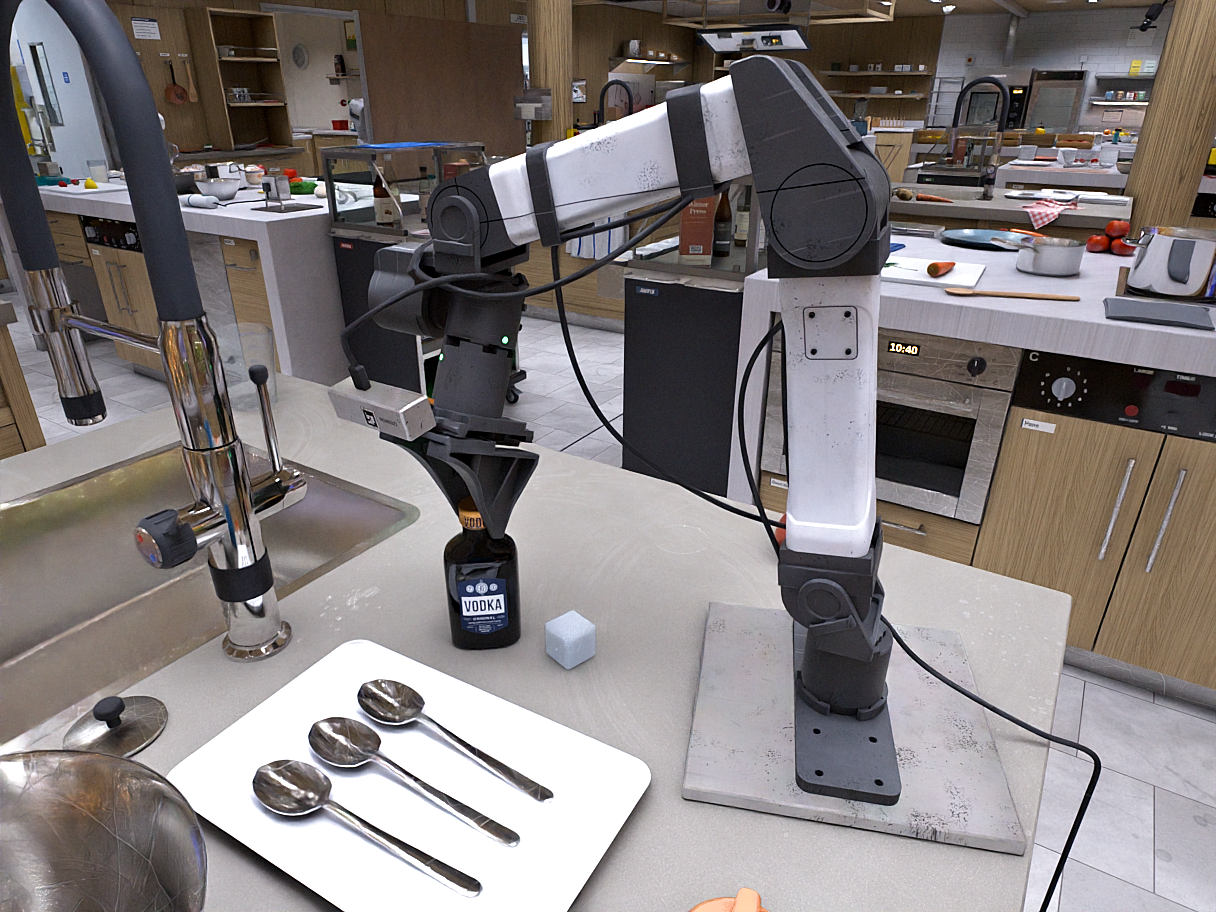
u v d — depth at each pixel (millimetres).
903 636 687
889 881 486
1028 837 515
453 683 627
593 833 508
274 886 482
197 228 3184
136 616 1055
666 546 849
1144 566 1771
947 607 748
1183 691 1883
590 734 599
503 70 6079
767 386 2136
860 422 497
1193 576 1723
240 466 619
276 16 10998
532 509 925
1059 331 1669
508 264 591
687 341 2382
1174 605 1766
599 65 11404
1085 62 10682
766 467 2201
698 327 2343
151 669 664
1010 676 659
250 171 4069
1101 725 1822
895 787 524
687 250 2349
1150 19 5198
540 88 5396
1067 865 1489
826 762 544
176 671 663
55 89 6346
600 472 1016
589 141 497
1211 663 1767
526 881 480
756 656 663
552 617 733
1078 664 2001
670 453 2571
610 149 493
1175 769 1701
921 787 536
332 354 3331
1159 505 1710
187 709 622
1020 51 11039
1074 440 1757
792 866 496
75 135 6432
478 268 553
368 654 667
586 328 4937
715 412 2419
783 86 418
